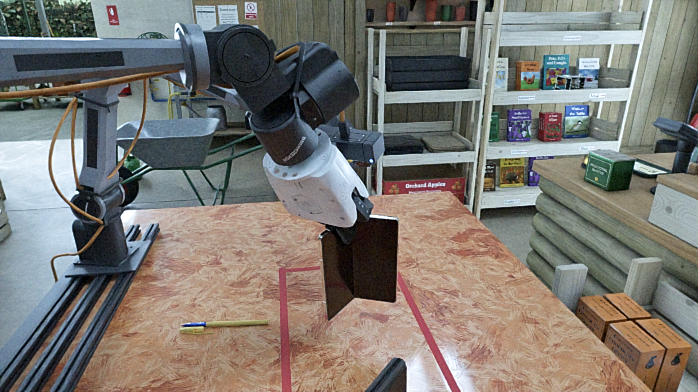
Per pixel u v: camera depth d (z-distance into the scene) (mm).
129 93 5130
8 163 4616
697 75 3723
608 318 917
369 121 3115
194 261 947
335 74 444
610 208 1177
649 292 1039
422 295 827
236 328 742
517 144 3218
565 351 687
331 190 486
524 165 3439
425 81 2791
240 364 665
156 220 1140
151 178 4159
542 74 3194
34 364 668
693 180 988
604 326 915
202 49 379
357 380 635
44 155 4878
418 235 1053
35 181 4101
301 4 3071
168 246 1010
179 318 768
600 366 657
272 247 1003
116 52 356
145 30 5044
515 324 748
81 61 347
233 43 389
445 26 5527
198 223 1122
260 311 785
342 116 524
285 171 485
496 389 618
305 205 534
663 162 1488
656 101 3753
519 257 2761
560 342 706
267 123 440
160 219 1145
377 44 3243
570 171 1408
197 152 3237
